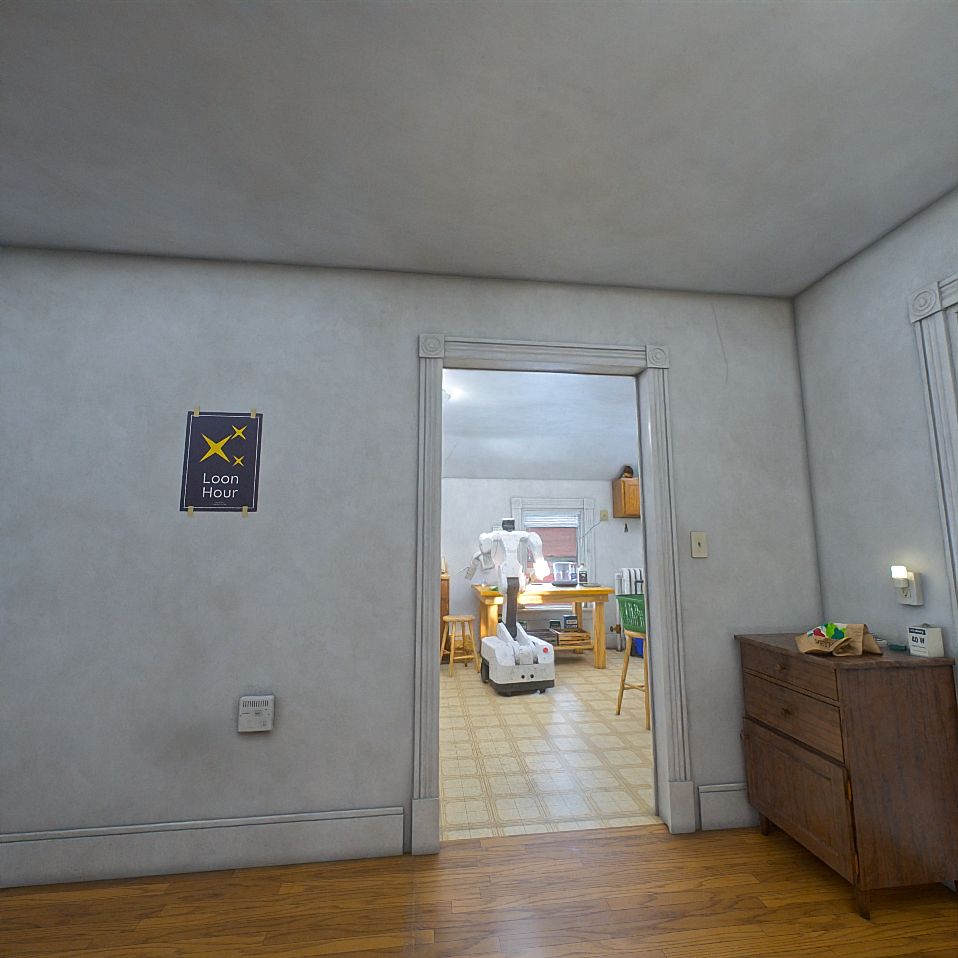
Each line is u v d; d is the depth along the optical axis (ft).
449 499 19.298
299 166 5.379
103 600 6.307
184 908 5.373
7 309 6.647
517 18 3.886
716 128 4.911
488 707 12.153
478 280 7.587
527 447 18.449
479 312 7.516
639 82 4.424
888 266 6.562
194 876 5.899
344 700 6.510
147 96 4.543
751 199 5.913
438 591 6.803
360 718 6.505
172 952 4.786
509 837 6.673
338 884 5.749
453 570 18.938
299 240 6.666
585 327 7.709
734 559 7.491
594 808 7.410
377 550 6.832
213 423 6.781
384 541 6.861
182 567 6.481
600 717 11.404
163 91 4.494
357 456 6.976
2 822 5.842
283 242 6.708
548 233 6.537
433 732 6.540
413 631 6.744
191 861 5.983
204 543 6.557
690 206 6.031
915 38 4.050
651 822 7.026
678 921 5.160
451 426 16.798
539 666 13.298
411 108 4.676
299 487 6.815
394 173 5.484
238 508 6.669
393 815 6.349
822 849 5.572
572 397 13.627
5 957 4.734
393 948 4.824
